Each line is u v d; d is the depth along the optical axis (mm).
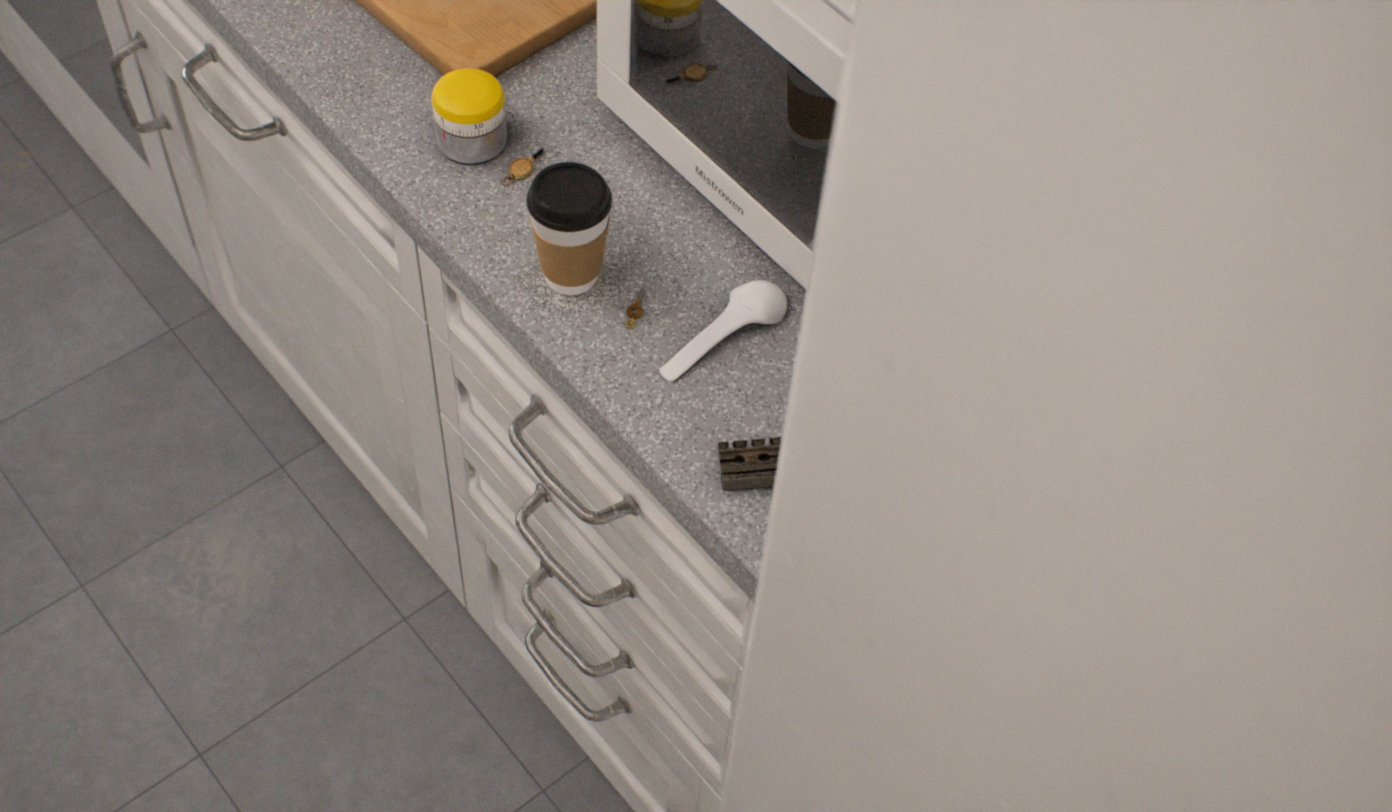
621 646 1581
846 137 685
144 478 2260
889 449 794
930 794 971
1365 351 518
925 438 761
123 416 2317
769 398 1276
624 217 1377
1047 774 839
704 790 1604
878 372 764
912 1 605
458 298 1449
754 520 1211
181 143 1919
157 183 2116
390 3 1483
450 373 1555
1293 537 592
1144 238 572
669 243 1363
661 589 1399
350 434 2039
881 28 628
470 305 1410
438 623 2155
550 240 1259
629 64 1361
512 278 1333
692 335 1308
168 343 2395
